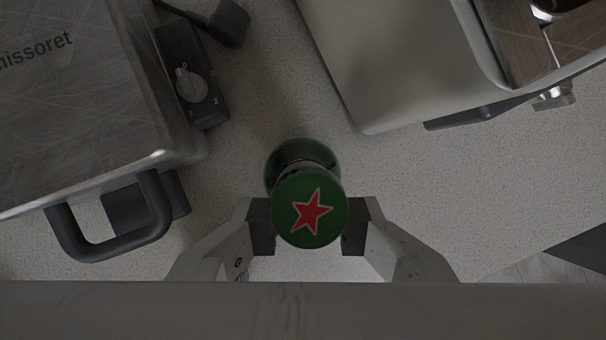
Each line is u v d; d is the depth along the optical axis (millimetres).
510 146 299
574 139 300
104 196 247
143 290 55
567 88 209
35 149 180
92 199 253
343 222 71
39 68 177
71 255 201
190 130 231
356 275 303
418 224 301
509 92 96
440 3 98
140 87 180
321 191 70
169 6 274
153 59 207
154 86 190
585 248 908
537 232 306
